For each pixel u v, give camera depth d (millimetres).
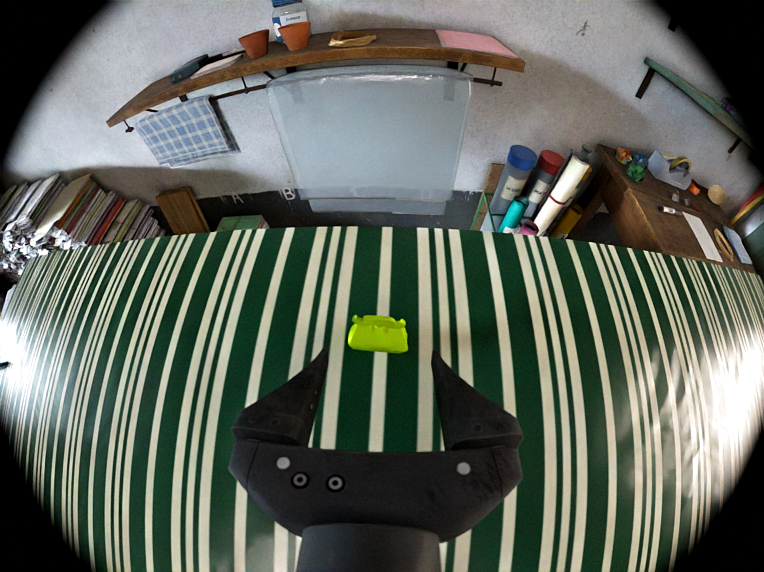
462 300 242
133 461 170
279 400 134
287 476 92
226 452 184
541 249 266
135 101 412
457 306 239
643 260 257
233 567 135
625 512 136
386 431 193
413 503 84
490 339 224
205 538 145
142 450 177
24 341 228
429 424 195
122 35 325
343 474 95
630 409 181
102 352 224
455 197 964
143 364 219
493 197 828
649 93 413
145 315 245
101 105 500
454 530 76
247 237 287
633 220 567
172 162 599
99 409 191
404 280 253
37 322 245
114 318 245
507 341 222
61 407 185
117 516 138
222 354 224
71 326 241
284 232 287
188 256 280
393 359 220
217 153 593
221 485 170
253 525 156
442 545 148
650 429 168
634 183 534
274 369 218
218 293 254
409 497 86
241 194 995
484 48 348
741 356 177
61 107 428
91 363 216
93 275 281
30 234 629
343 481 92
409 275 255
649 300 231
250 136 746
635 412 179
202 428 192
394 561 58
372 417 199
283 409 128
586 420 183
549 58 447
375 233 280
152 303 252
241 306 247
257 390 210
